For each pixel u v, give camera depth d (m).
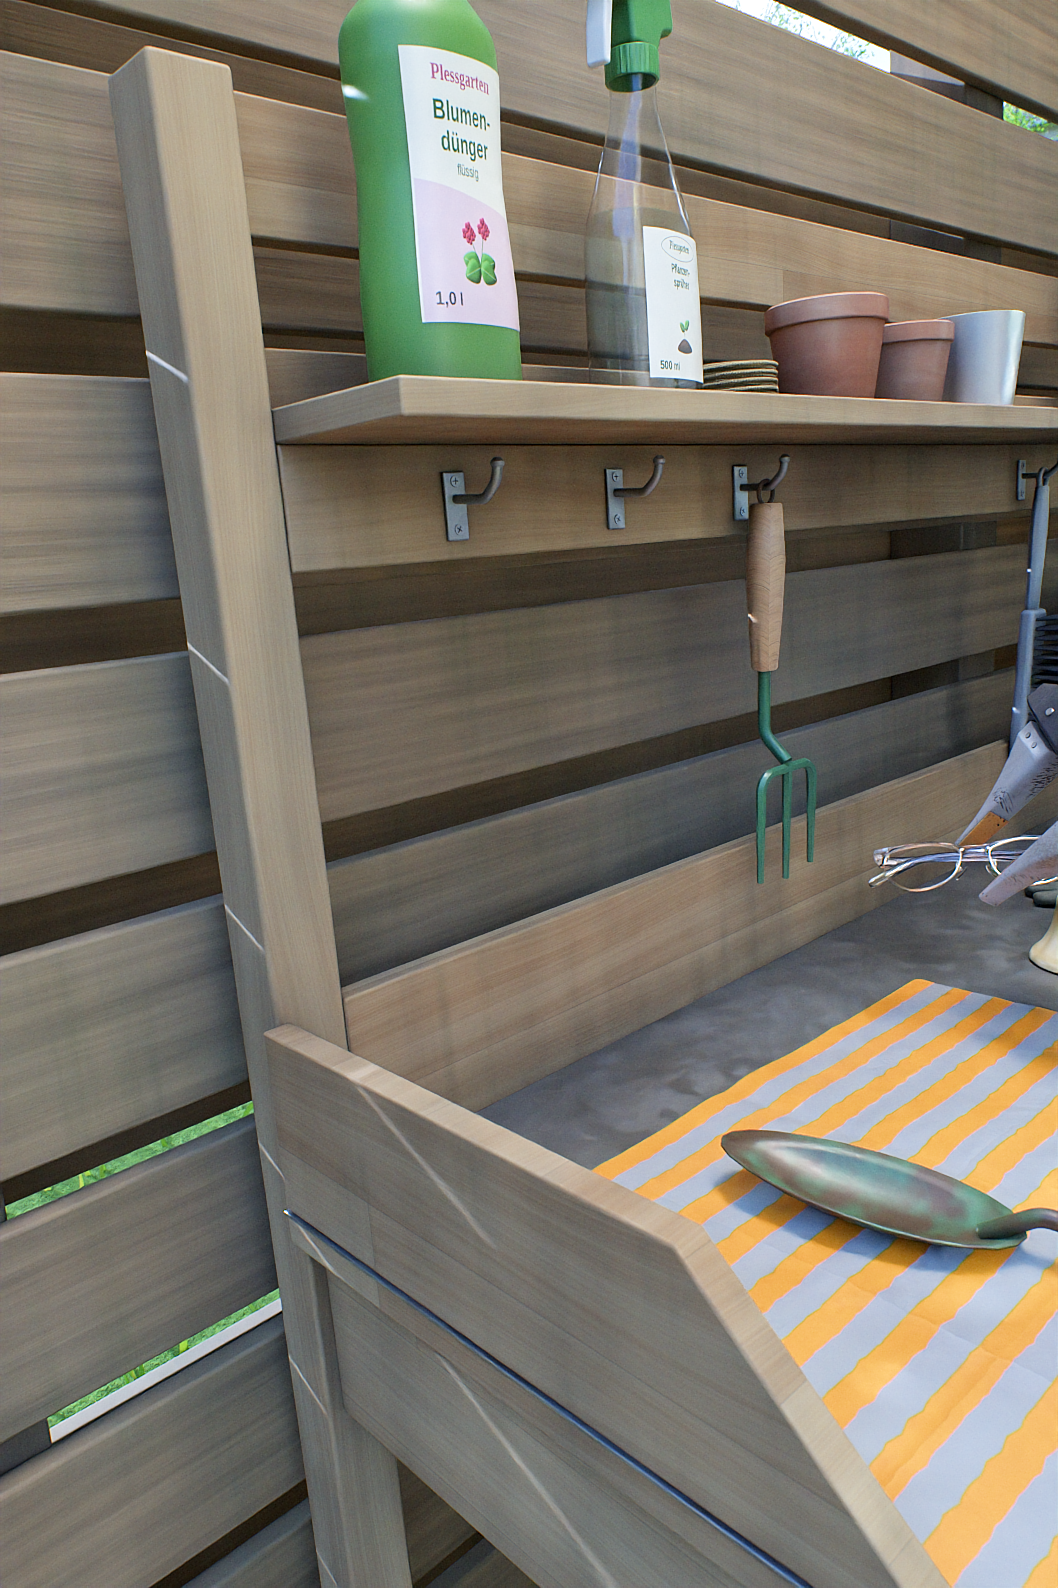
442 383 0.522
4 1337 0.620
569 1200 0.448
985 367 0.953
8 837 0.591
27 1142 0.616
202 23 0.612
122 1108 0.652
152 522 0.625
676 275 0.688
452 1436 0.599
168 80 0.529
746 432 0.748
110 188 0.589
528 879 0.854
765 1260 0.567
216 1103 0.820
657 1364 0.429
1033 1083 0.717
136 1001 0.650
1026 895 1.068
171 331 0.556
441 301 0.565
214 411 0.563
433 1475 0.624
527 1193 0.468
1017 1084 0.718
